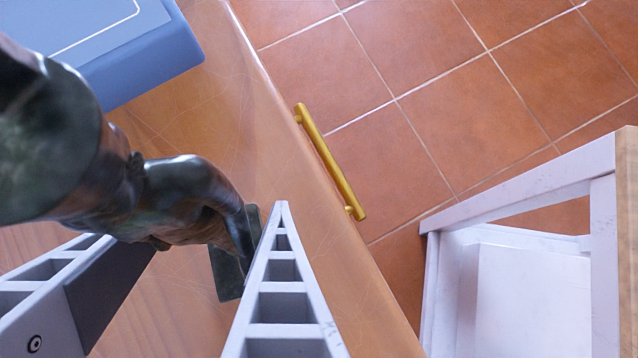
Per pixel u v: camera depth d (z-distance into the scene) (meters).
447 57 1.166
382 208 1.061
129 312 0.190
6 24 0.141
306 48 1.168
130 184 0.059
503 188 0.563
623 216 0.327
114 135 0.053
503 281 0.777
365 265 0.196
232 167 0.207
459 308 0.854
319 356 0.071
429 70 1.156
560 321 0.761
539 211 1.063
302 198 0.203
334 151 1.096
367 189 1.073
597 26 1.195
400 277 1.020
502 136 1.111
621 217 0.329
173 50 0.150
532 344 0.751
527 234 0.912
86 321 0.094
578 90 1.146
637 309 0.304
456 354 0.833
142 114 0.213
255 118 0.213
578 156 0.400
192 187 0.073
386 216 1.056
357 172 1.083
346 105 1.128
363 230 1.047
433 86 1.144
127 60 0.142
